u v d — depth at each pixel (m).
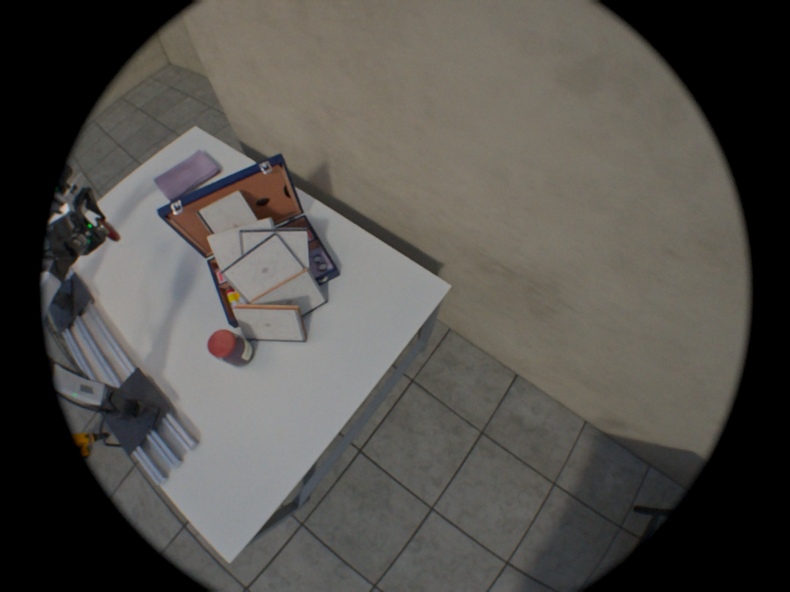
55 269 0.576
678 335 0.778
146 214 1.206
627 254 0.718
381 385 1.696
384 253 1.113
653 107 0.457
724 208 0.479
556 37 0.475
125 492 1.399
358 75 0.826
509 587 1.257
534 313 1.170
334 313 1.011
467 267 1.225
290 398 0.893
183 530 1.345
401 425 1.606
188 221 0.873
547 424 1.599
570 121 0.579
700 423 0.955
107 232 0.830
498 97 0.637
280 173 0.918
